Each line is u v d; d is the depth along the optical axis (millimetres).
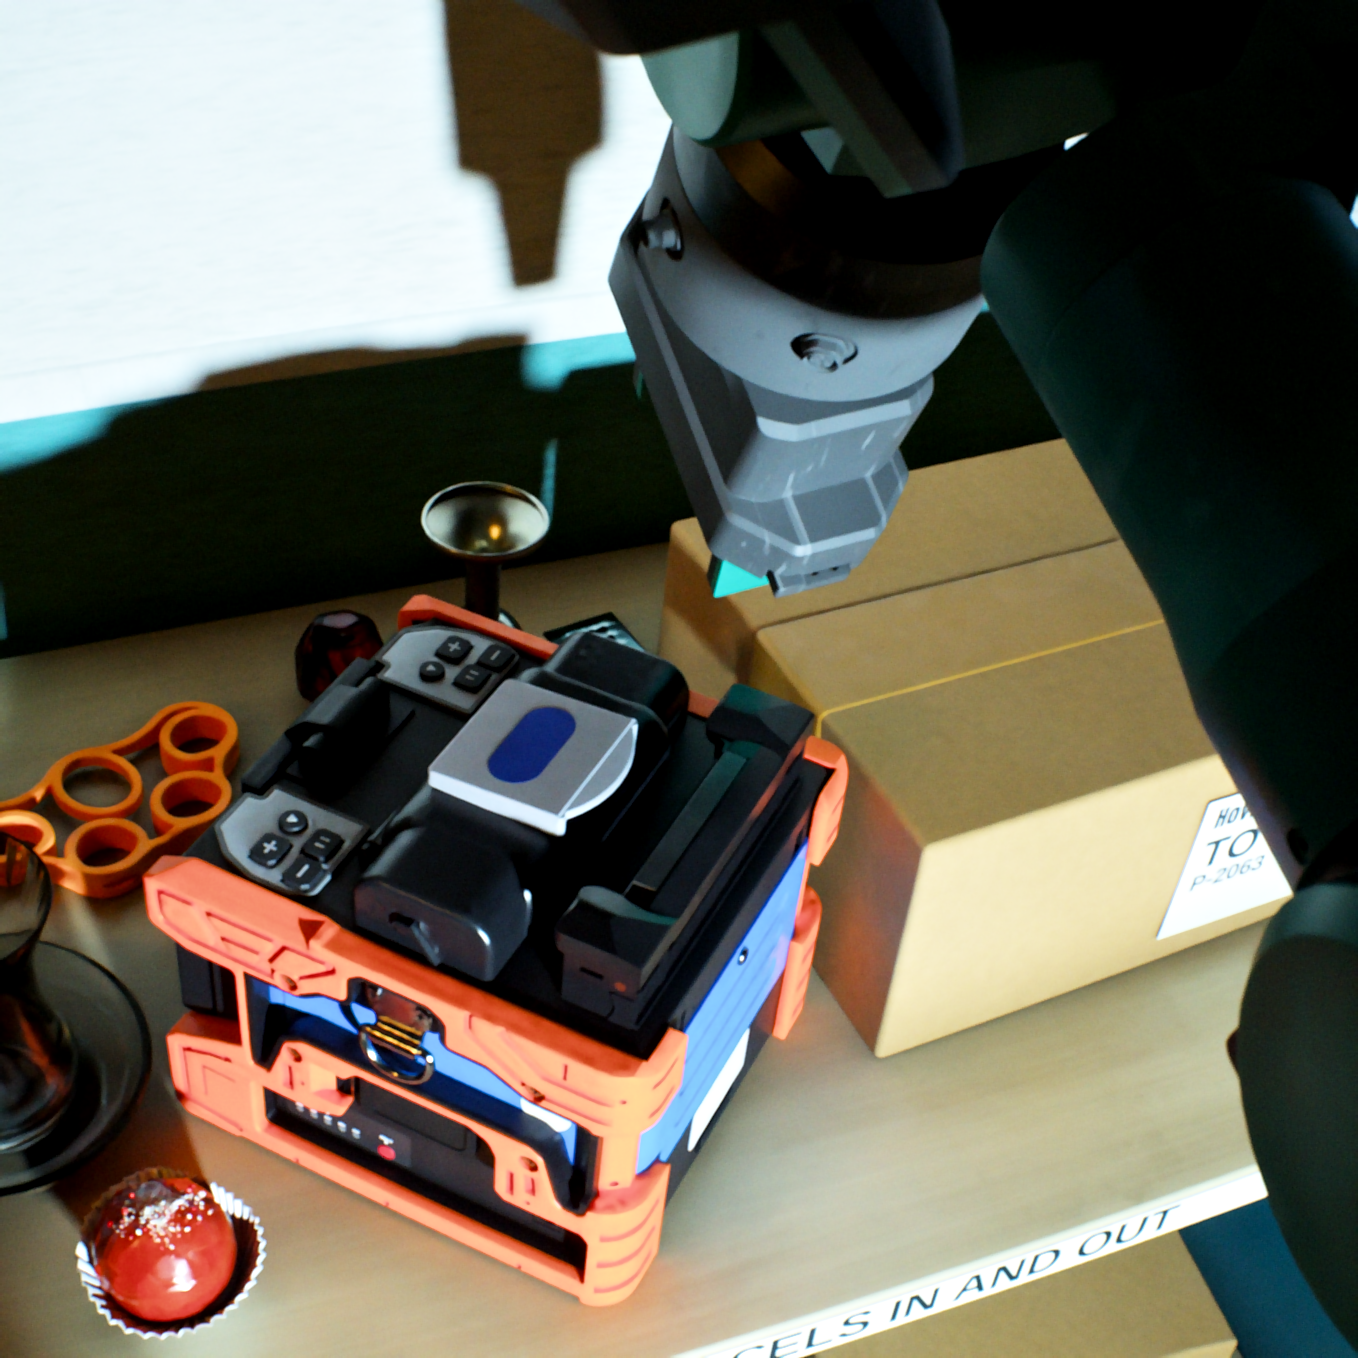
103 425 762
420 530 852
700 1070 597
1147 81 421
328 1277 594
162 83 686
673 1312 596
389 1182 612
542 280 798
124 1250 553
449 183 755
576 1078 533
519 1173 570
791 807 612
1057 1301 932
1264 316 326
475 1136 584
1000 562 729
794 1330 598
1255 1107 282
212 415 778
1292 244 332
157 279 733
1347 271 332
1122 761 653
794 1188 635
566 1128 565
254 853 573
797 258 452
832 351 477
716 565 617
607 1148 560
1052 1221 633
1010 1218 632
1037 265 353
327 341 776
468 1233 601
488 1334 585
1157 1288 941
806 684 668
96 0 657
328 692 619
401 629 659
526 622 839
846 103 189
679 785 615
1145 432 335
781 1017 676
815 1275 611
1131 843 662
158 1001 669
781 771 592
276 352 771
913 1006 665
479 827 563
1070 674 684
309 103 713
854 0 149
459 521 725
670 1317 595
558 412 842
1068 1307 930
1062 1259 638
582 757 578
